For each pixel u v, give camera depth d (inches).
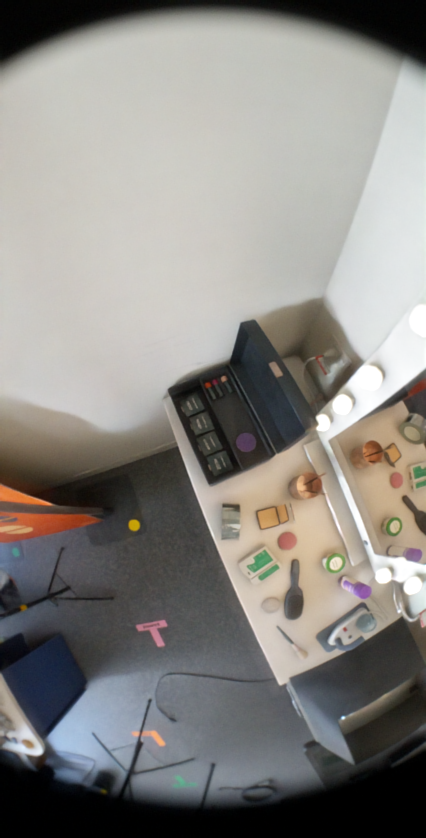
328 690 18.22
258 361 31.00
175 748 31.00
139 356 28.71
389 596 26.36
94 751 27.67
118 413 39.30
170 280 20.56
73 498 61.52
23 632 45.65
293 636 25.66
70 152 8.24
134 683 41.91
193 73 5.82
